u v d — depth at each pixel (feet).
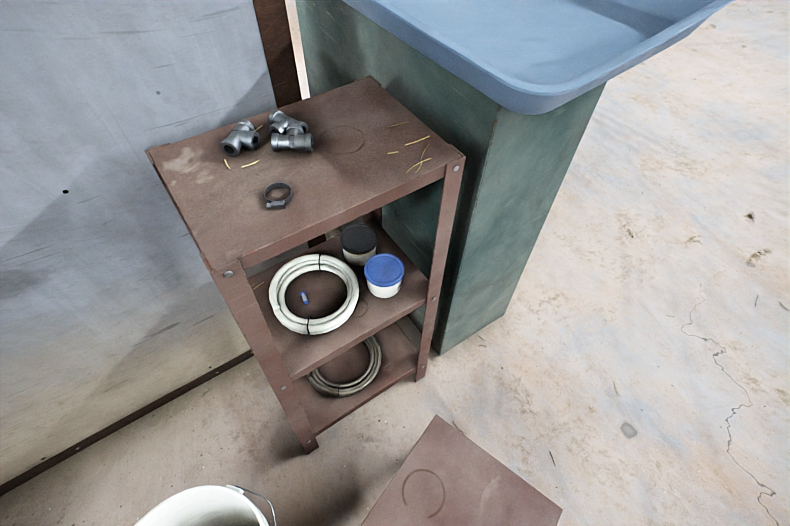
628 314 5.325
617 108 7.930
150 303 3.556
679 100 8.043
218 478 4.189
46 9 2.117
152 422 4.502
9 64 2.177
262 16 2.555
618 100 8.081
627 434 4.473
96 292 3.203
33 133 2.367
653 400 4.691
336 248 3.719
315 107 2.658
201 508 3.352
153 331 3.792
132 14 2.244
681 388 4.780
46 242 2.770
